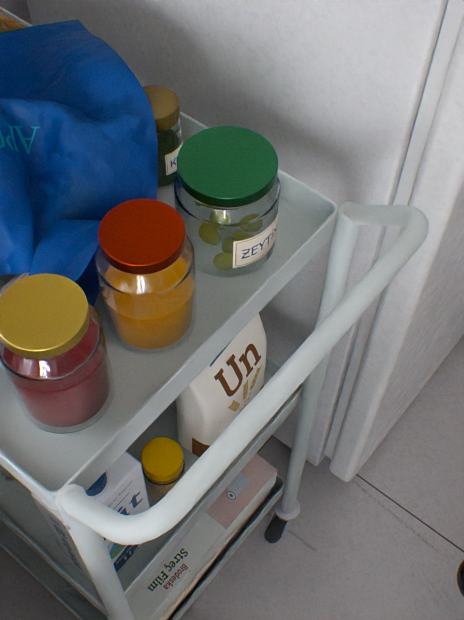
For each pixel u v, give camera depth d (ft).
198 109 3.020
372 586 4.299
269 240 2.233
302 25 2.392
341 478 4.427
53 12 3.228
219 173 2.061
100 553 2.028
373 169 2.608
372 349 3.337
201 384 2.706
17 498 3.026
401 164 2.560
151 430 3.198
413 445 4.776
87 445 1.994
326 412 4.007
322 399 3.941
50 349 1.706
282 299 3.551
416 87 2.269
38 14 3.312
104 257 1.885
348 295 1.883
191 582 3.708
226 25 2.610
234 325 2.122
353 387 3.683
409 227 2.006
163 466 2.799
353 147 2.601
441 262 2.907
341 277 2.466
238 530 3.959
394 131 2.434
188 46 2.810
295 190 2.391
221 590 4.273
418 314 3.134
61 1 3.139
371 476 4.659
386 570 4.349
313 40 2.404
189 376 2.059
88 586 2.845
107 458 1.914
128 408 2.054
